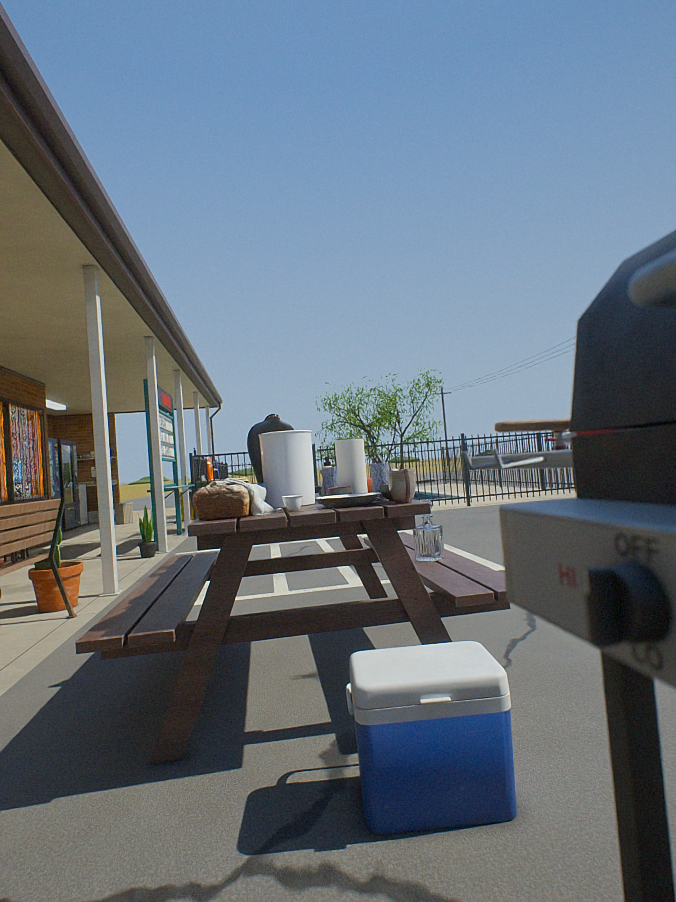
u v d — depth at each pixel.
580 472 0.466
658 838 0.435
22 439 7.883
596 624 0.282
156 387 6.405
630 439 0.399
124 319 5.652
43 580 3.659
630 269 0.457
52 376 8.204
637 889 0.438
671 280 0.281
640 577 0.277
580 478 0.466
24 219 3.414
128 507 11.375
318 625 1.724
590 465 0.451
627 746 0.437
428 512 1.610
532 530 0.404
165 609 1.733
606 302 0.450
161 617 1.636
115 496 12.677
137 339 6.479
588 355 0.461
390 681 1.240
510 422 0.630
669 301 0.312
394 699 1.220
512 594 0.447
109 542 4.121
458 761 1.222
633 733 0.436
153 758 1.597
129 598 1.943
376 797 1.214
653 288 0.294
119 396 10.563
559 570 0.371
